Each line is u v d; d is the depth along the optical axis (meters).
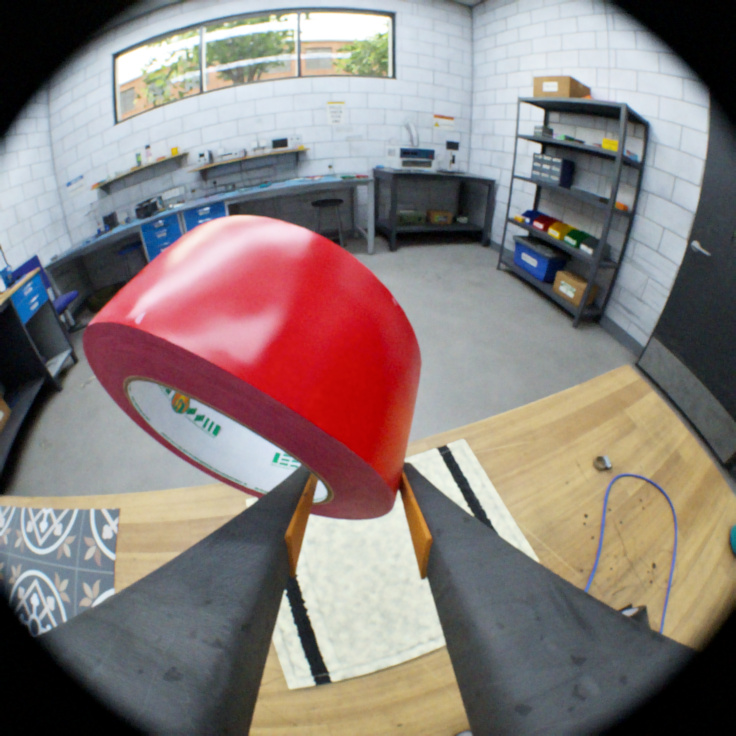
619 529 0.266
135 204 2.294
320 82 2.141
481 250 3.201
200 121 2.025
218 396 0.055
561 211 2.133
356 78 2.194
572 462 0.357
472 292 2.346
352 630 0.216
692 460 0.313
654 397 0.440
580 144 1.353
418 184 3.231
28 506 0.231
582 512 0.297
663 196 1.128
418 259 2.881
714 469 0.283
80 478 0.974
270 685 0.161
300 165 2.730
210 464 0.118
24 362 1.141
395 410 0.075
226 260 0.060
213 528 0.294
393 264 2.766
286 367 0.053
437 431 1.315
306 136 2.529
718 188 0.631
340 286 0.071
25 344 1.087
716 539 0.188
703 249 0.900
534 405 0.445
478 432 0.410
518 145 2.288
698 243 0.920
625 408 0.426
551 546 0.271
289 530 0.051
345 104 2.385
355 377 0.063
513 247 2.941
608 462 0.337
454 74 2.312
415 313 2.075
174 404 0.110
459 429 0.415
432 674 0.177
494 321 2.014
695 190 0.858
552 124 1.774
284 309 0.058
